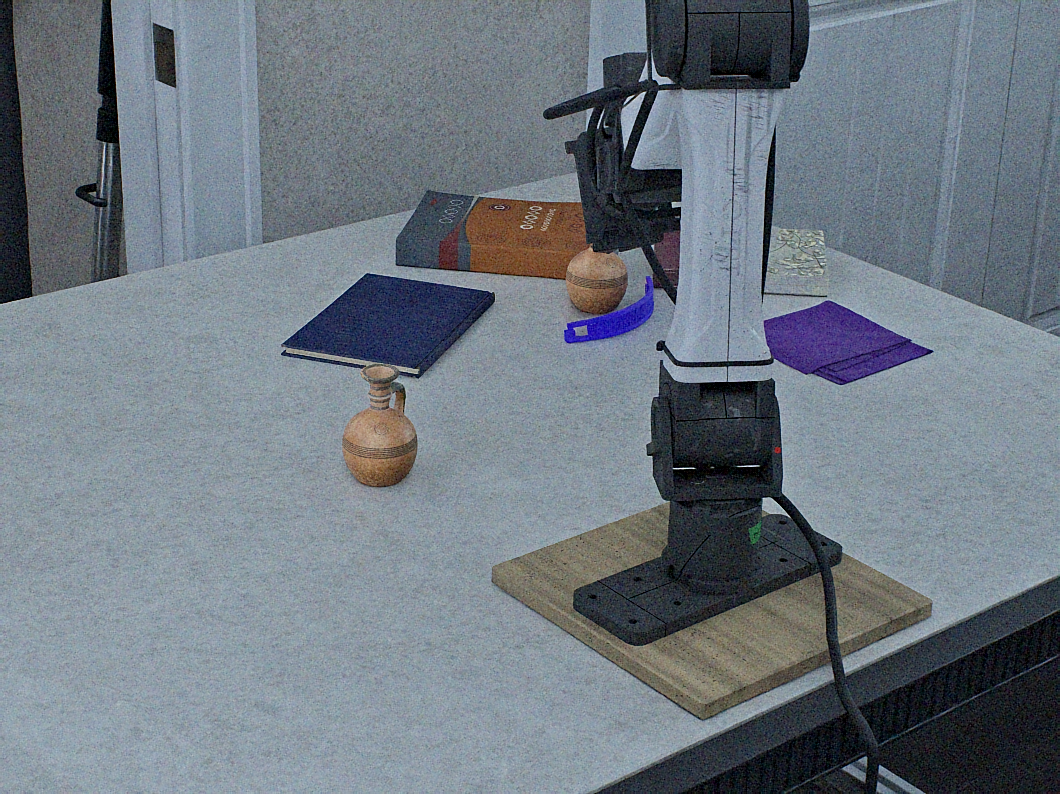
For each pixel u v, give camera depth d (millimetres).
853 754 1306
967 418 1683
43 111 2597
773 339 1818
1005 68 2973
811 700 1290
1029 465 1605
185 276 1935
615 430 1644
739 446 1338
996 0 2903
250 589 1394
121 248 2527
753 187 1292
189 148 2071
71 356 1753
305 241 2033
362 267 1970
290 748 1221
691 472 1370
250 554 1440
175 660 1308
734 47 1262
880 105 2818
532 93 2371
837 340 1820
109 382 1705
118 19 2100
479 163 2353
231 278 1934
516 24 2319
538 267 1951
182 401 1674
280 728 1240
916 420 1677
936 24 2840
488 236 1981
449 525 1487
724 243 1298
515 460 1589
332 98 2182
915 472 1588
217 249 2133
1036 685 2735
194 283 1919
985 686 1378
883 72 2798
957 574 1440
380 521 1490
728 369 1323
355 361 1747
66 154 2578
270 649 1324
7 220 2190
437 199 2076
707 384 1342
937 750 2587
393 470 1527
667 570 1375
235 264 1968
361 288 1888
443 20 2247
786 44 1264
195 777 1192
